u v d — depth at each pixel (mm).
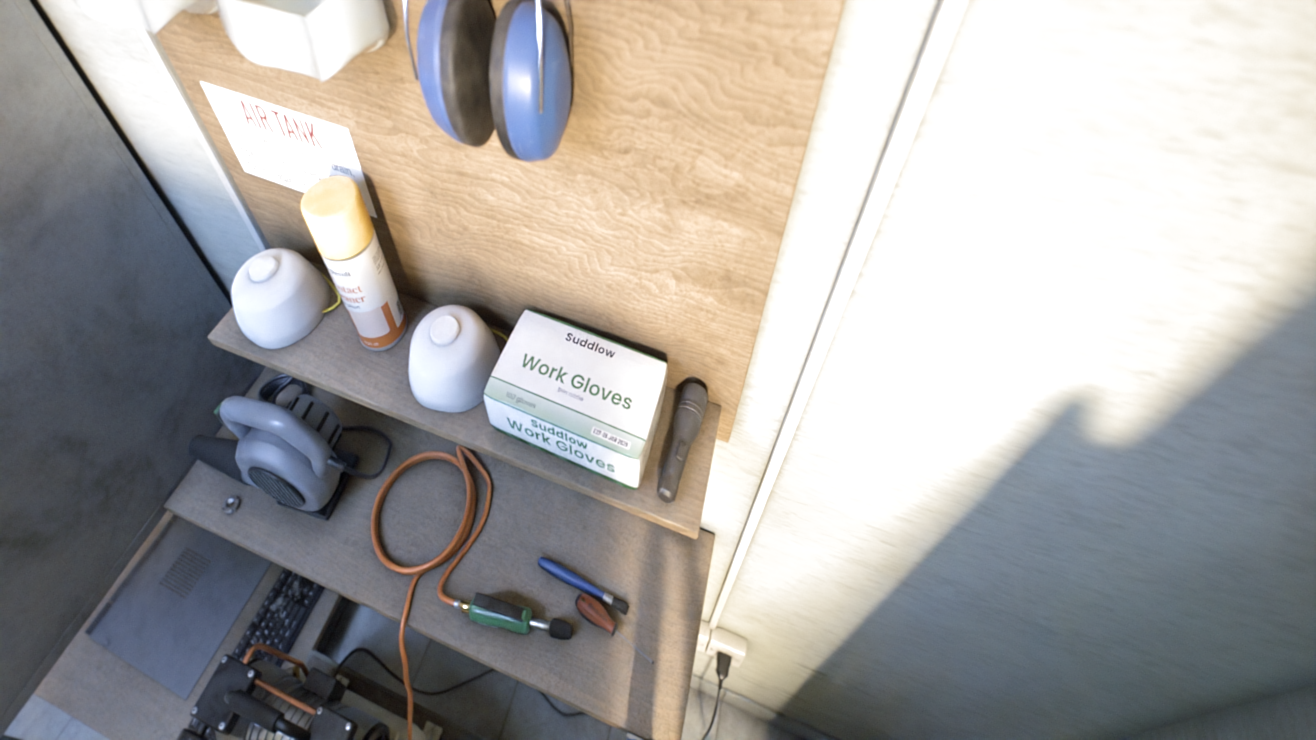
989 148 396
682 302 575
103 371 792
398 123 553
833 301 517
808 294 535
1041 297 454
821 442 671
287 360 683
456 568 872
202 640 1402
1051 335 473
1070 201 399
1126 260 412
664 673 798
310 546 885
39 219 686
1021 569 694
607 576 870
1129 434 510
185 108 668
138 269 811
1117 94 350
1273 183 351
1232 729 720
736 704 1483
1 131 636
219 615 1434
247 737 930
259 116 617
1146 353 453
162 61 628
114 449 828
